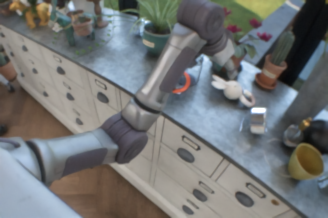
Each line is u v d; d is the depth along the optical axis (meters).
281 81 0.708
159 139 0.803
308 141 0.482
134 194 1.401
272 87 0.634
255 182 0.548
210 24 0.304
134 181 1.348
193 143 0.654
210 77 0.694
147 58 0.765
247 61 1.413
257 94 0.645
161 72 0.373
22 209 0.127
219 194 0.743
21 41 1.185
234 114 0.600
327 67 0.393
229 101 0.629
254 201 0.605
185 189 0.934
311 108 0.497
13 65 1.844
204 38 0.328
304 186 0.462
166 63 0.362
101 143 0.392
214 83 0.600
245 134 0.559
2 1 1.111
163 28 0.686
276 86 0.639
